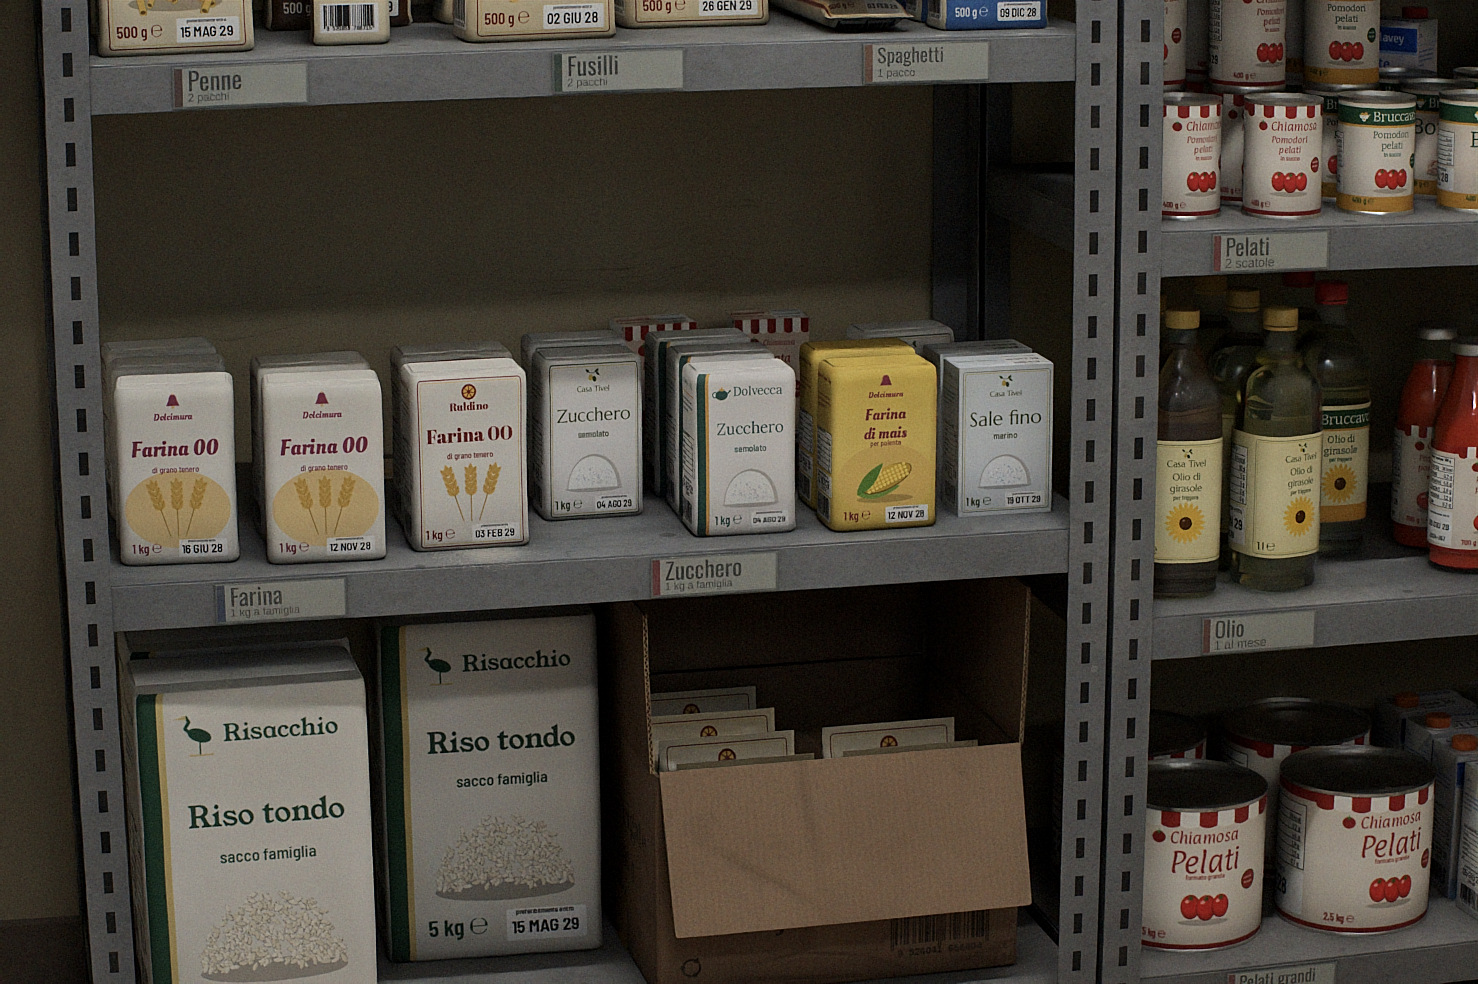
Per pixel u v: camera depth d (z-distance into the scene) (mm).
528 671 3163
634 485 3077
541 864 3209
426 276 3325
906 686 3429
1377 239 3035
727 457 2994
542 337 3141
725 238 3382
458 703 3157
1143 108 2955
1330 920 3249
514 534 2974
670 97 3337
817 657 3402
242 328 3297
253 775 2955
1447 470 3183
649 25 2978
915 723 3235
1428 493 3269
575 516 3069
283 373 2943
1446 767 3330
